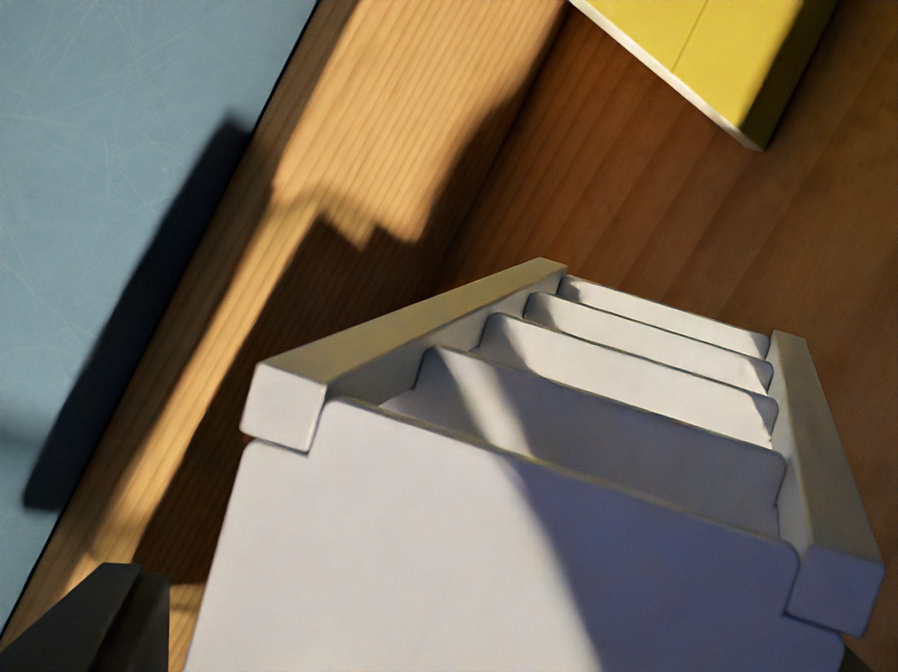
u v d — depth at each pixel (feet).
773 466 0.345
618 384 0.439
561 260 1.277
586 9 1.061
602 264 1.261
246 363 1.151
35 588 1.103
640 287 1.242
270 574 0.277
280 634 0.278
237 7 1.053
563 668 0.268
